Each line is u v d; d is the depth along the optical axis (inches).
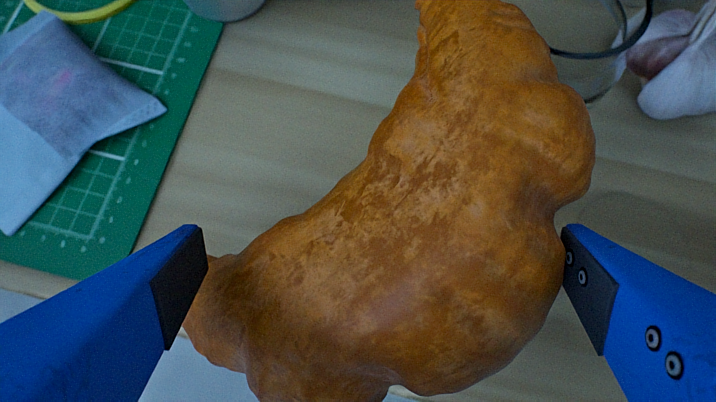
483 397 8.13
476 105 4.24
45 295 8.57
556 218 9.19
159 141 9.47
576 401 8.14
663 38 9.16
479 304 3.95
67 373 2.91
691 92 8.66
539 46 4.51
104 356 3.25
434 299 3.93
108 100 9.17
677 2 10.43
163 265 4.18
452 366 4.04
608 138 9.76
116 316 3.45
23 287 8.60
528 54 4.39
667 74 8.73
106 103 9.16
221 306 4.92
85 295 3.66
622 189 9.40
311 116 9.80
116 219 8.94
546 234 4.10
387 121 4.79
